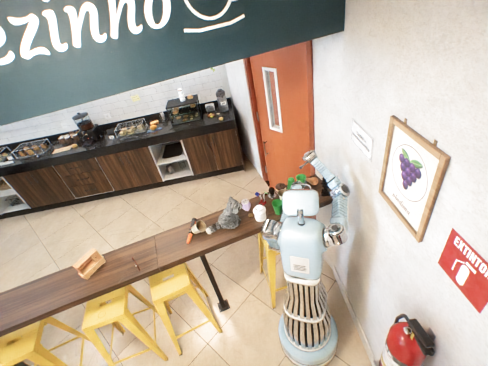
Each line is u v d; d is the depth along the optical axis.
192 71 1.328
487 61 0.713
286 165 2.819
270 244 1.799
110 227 3.944
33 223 4.335
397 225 1.330
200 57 1.307
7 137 4.364
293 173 2.800
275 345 2.354
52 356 2.024
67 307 1.819
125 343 2.589
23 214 4.564
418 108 1.007
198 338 2.511
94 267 1.958
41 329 2.034
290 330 1.993
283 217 1.998
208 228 2.066
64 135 4.360
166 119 4.323
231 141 4.124
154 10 1.150
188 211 3.929
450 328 1.084
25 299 1.892
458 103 0.825
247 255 3.152
